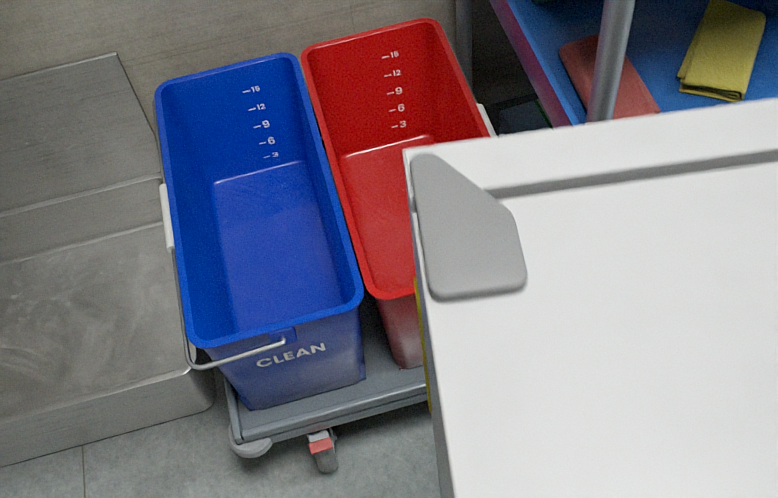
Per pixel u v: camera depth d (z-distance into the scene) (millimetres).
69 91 1304
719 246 477
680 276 468
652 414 425
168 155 1170
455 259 476
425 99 1398
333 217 1118
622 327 453
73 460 1359
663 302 460
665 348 444
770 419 418
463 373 446
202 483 1318
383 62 1319
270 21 1305
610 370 440
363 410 1195
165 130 1197
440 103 1347
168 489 1318
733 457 409
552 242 488
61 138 1375
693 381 433
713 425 419
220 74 1260
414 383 1182
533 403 434
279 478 1312
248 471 1323
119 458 1354
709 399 426
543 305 465
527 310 464
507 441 423
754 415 420
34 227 1505
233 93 1292
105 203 1503
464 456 421
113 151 1427
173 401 1324
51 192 1466
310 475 1310
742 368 434
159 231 1561
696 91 947
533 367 445
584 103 942
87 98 1324
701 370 436
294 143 1402
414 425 1341
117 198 1501
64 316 1474
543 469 414
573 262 479
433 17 1381
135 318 1458
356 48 1285
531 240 490
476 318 464
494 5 1049
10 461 1350
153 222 1569
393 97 1379
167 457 1348
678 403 427
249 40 1324
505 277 466
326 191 1140
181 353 1411
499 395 438
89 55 1271
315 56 1277
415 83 1368
